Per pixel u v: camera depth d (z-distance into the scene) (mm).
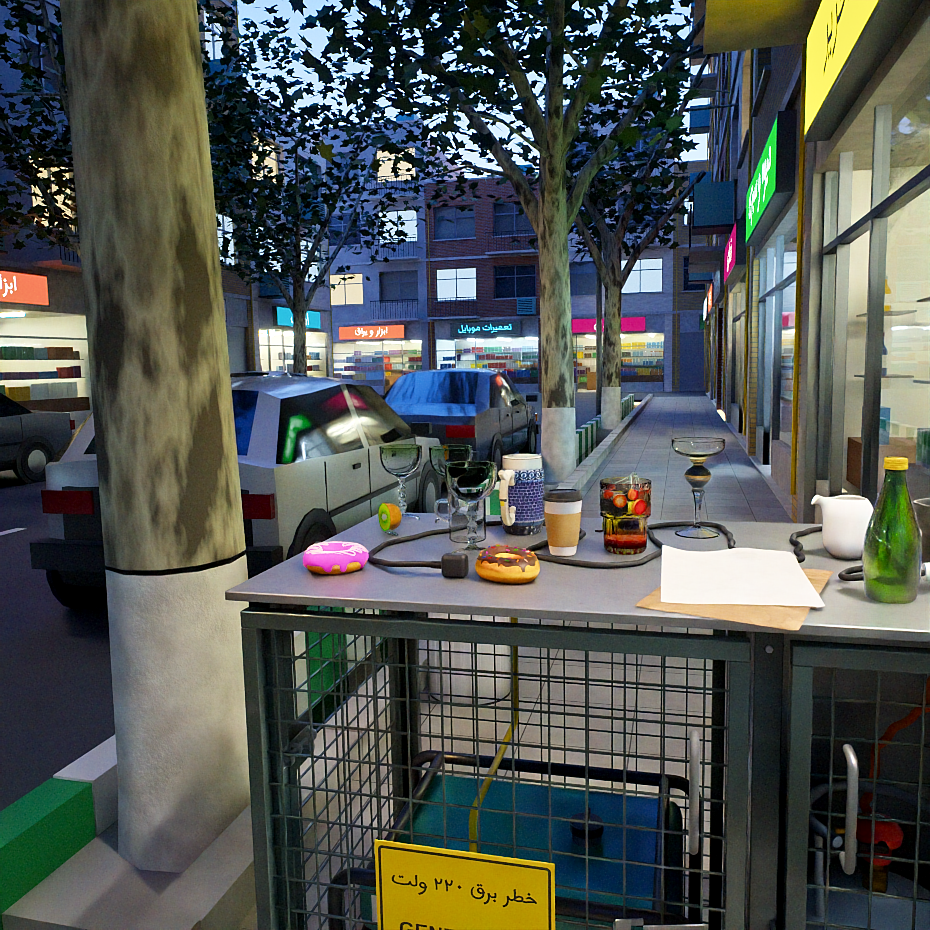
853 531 1275
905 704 986
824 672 1601
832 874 1341
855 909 1248
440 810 1552
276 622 1176
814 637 1598
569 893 1302
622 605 1080
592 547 1421
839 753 1612
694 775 1007
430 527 1624
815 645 999
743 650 1015
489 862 1132
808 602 1053
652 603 1081
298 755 1207
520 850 1420
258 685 1196
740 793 1037
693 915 1622
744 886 1050
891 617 1008
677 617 1029
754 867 1072
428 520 1697
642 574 1235
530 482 1505
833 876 1333
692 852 1022
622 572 1249
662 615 1035
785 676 1621
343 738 1181
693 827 1015
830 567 1253
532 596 1130
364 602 1135
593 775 1640
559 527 1340
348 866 1204
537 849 1129
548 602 1101
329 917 1227
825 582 1153
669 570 1246
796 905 1036
